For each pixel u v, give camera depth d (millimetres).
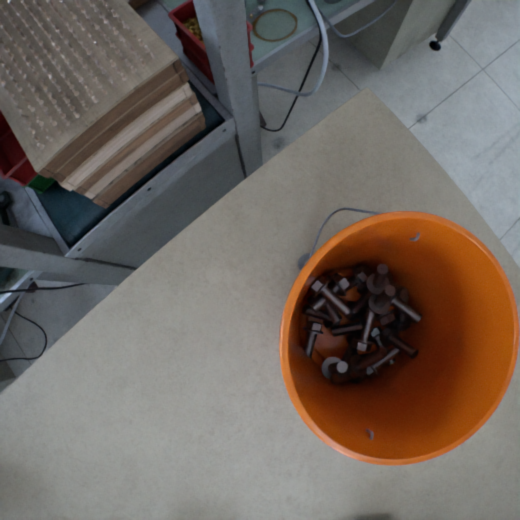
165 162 636
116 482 584
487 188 1373
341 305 521
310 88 1429
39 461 588
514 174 1379
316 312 573
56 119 407
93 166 485
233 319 616
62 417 598
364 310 582
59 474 585
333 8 656
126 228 722
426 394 437
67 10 427
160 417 598
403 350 532
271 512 575
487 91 1423
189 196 824
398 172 640
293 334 435
